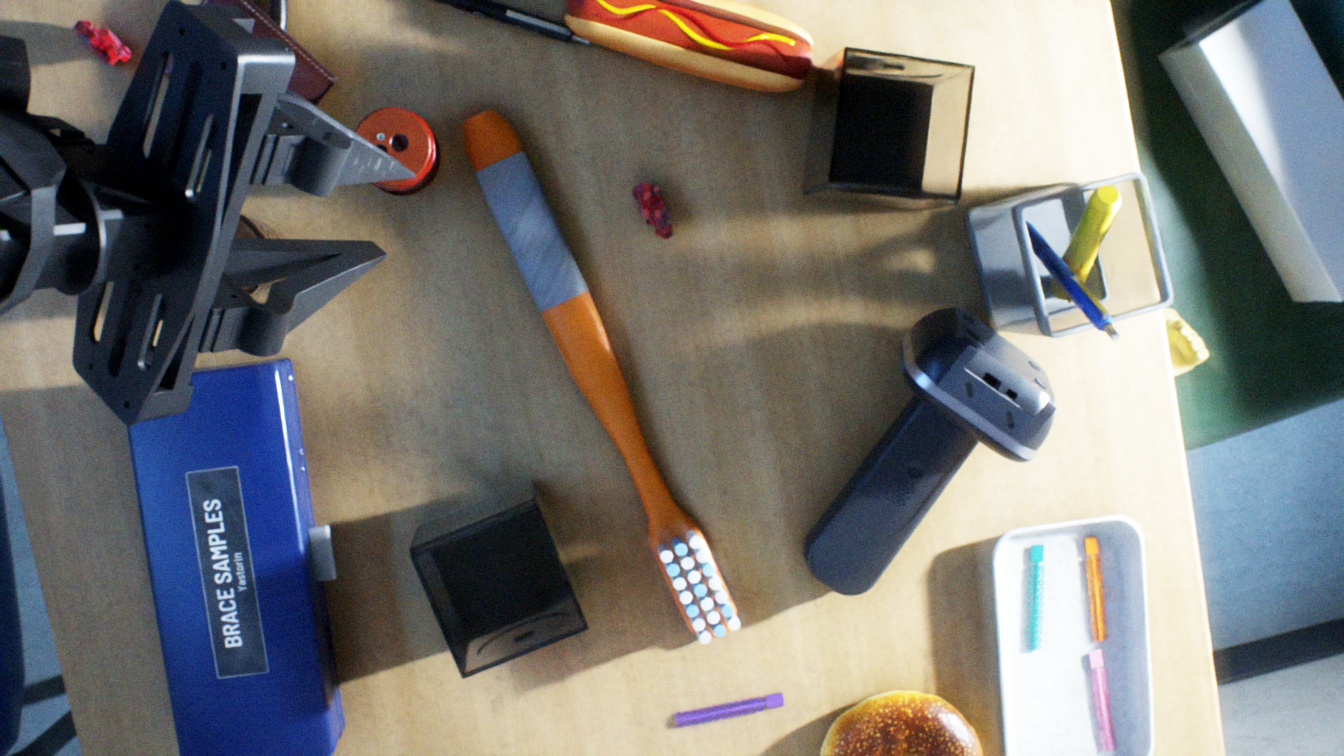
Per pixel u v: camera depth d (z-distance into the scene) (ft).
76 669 2.832
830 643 2.965
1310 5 3.842
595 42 2.779
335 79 2.736
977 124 2.926
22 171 1.410
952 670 2.992
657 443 2.908
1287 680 5.212
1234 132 3.662
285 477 2.662
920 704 2.914
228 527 2.657
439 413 2.866
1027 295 2.692
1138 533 2.956
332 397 2.845
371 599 2.876
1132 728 3.024
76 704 2.836
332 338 2.838
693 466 2.917
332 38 2.802
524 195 2.786
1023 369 2.757
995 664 3.000
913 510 2.848
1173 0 3.807
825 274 2.917
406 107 2.823
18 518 5.200
